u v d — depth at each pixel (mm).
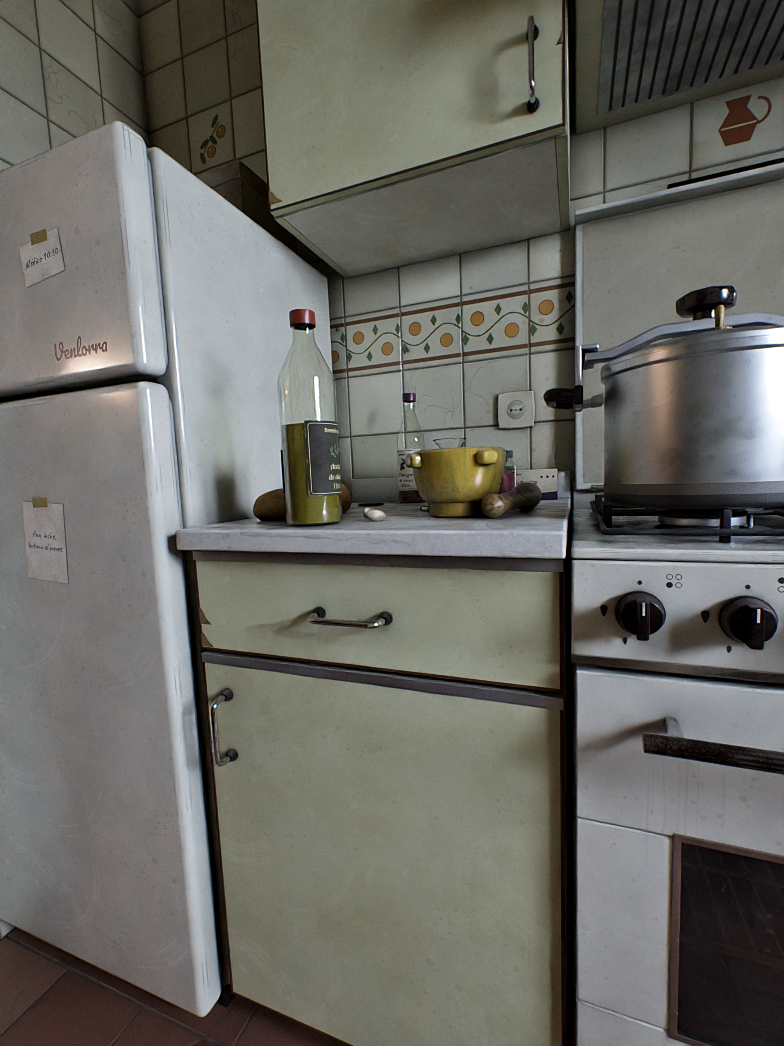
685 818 477
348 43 783
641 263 919
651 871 495
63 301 694
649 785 486
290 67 824
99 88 1198
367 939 660
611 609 484
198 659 759
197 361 749
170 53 1280
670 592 463
